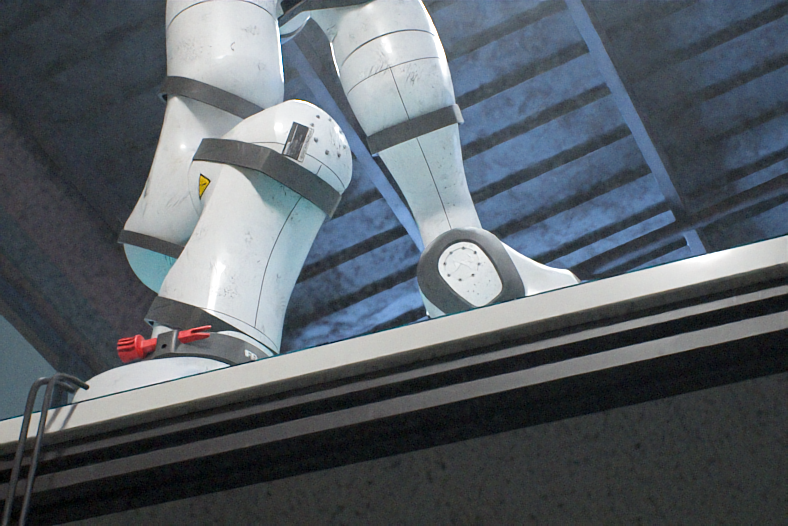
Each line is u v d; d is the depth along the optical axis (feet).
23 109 22.262
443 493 4.322
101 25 22.023
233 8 5.477
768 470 4.184
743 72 24.191
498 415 3.838
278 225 5.000
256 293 4.902
